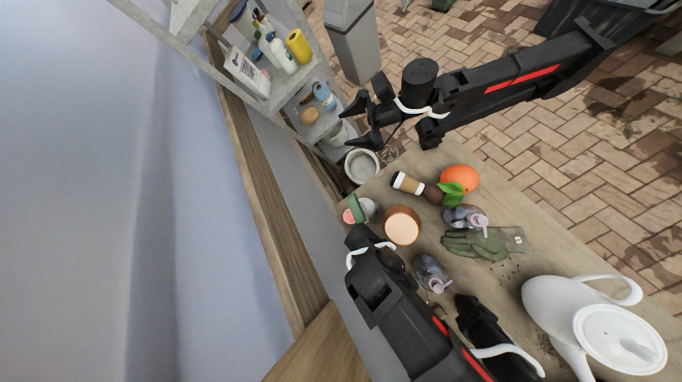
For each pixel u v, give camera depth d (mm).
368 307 159
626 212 792
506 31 1251
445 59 1422
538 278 322
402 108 299
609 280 305
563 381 300
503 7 1302
